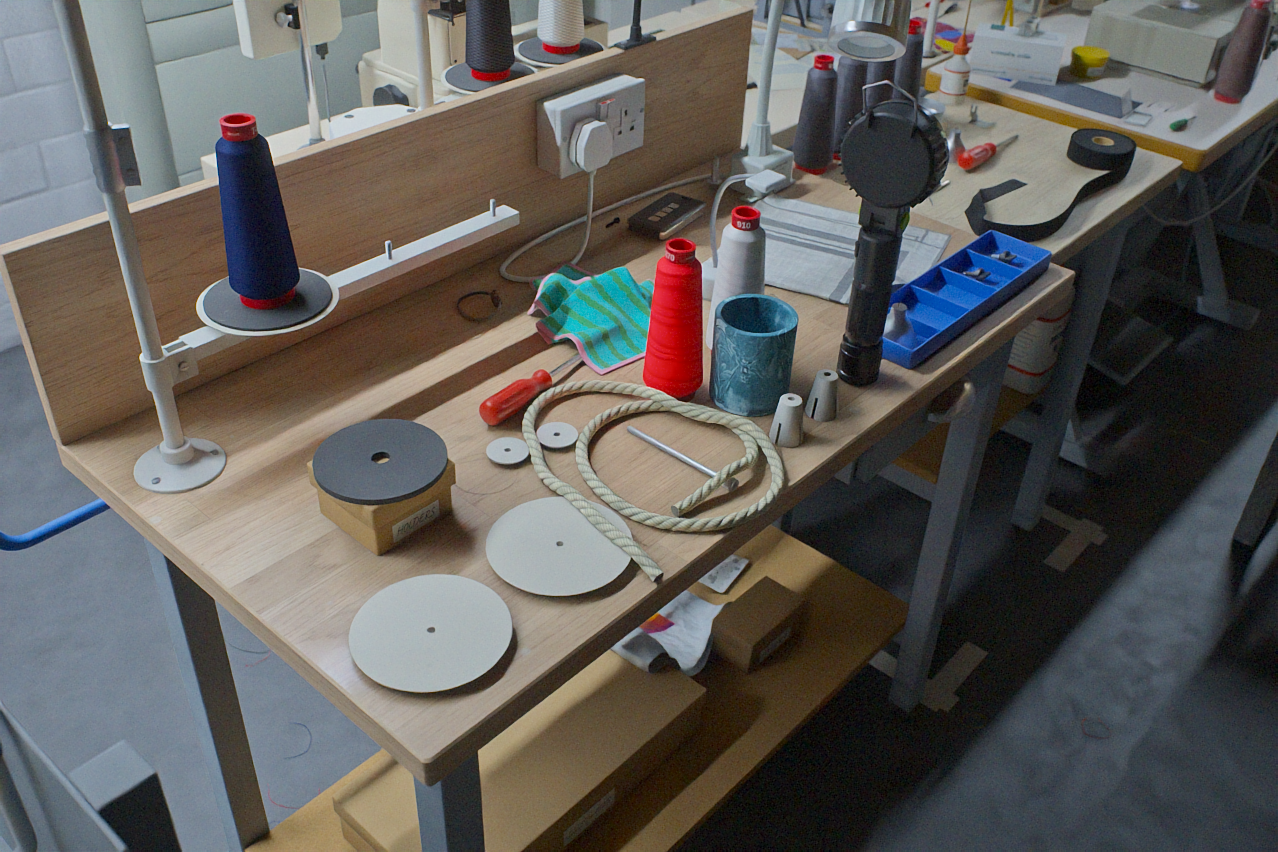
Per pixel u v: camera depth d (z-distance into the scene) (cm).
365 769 155.3
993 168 180.7
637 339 128.4
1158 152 189.6
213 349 105.1
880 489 238.5
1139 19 207.8
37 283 102.6
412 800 142.2
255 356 123.3
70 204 264.5
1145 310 301.0
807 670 171.9
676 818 150.9
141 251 108.6
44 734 182.7
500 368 124.3
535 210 146.0
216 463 109.0
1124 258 303.3
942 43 227.5
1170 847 173.5
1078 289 197.8
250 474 108.6
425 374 122.8
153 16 240.4
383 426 105.0
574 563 99.2
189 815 172.0
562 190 148.2
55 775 66.3
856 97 175.3
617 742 150.2
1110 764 185.2
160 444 107.6
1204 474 246.4
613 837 148.3
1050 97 201.7
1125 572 221.1
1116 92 204.9
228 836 147.0
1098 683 198.7
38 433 243.7
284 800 174.5
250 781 141.2
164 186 257.5
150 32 241.5
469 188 136.1
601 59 143.6
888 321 128.6
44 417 248.2
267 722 186.0
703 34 156.2
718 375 117.9
